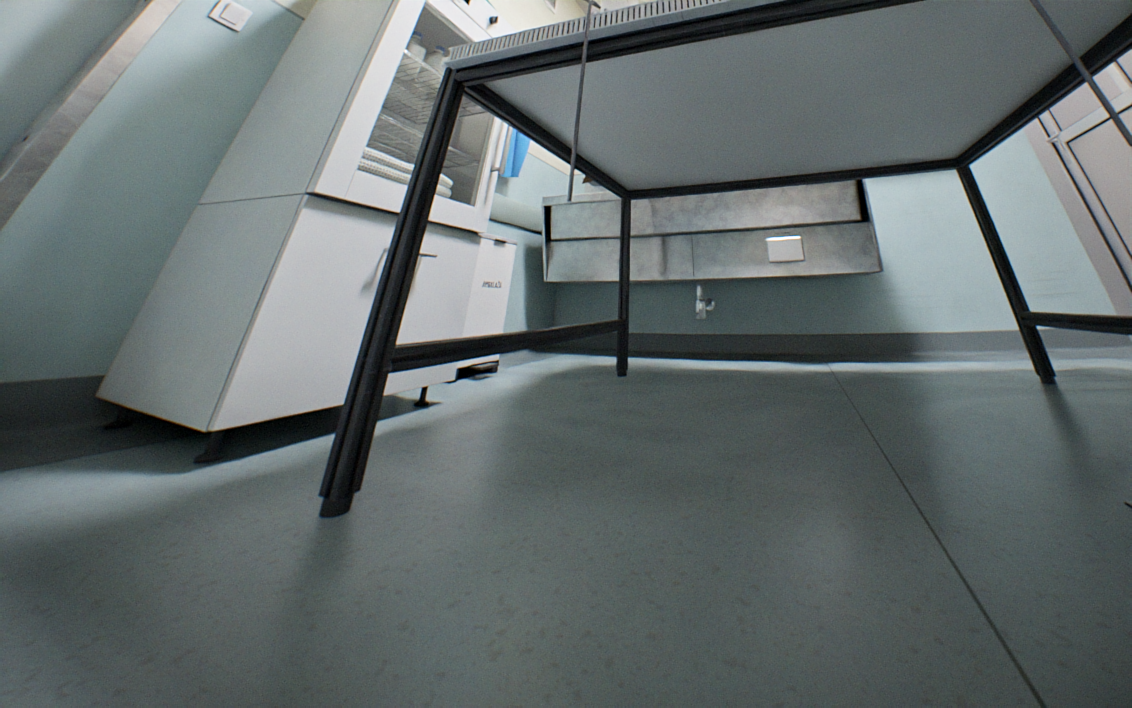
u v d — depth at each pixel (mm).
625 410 1052
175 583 347
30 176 712
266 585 359
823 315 2046
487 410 1030
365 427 559
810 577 392
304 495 541
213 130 1032
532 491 591
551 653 303
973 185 1471
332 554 416
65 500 463
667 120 1178
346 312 861
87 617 294
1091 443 679
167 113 943
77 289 751
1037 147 2097
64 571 342
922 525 474
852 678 275
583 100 1058
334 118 940
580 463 701
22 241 692
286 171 899
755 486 605
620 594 374
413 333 1016
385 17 1121
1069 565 377
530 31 807
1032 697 247
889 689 264
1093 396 967
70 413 705
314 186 837
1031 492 531
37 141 728
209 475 576
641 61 888
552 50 820
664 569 412
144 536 412
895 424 870
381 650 297
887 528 473
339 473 512
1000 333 1760
